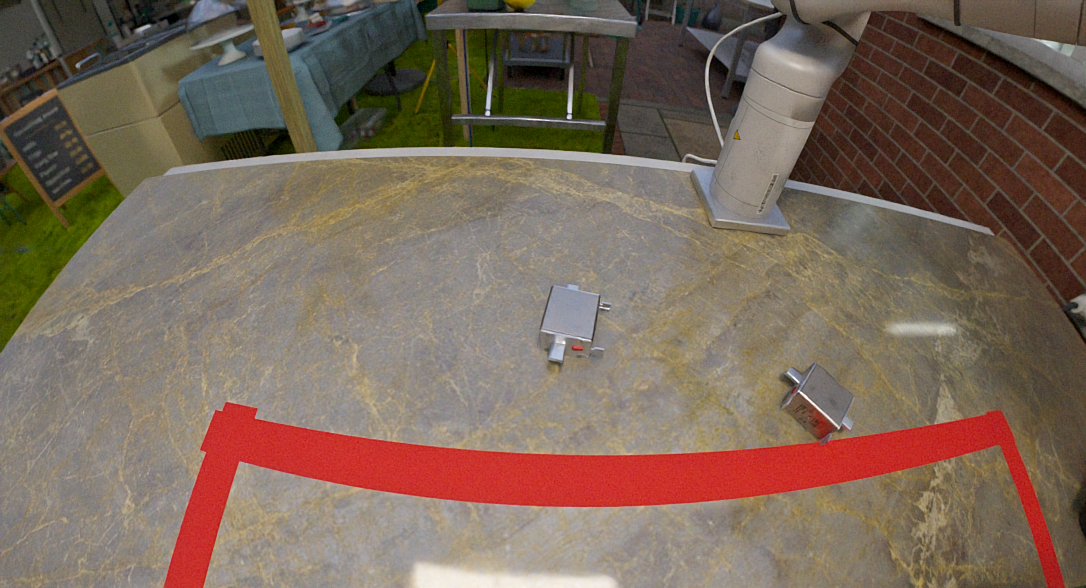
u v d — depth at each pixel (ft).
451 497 0.827
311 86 3.569
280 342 1.067
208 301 1.152
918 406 0.959
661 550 0.755
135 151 3.925
